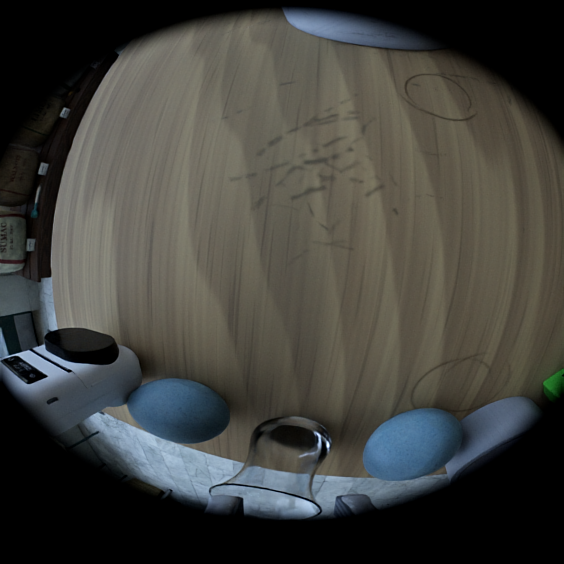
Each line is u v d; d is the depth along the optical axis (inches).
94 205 7.42
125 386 6.08
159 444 49.00
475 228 5.24
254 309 6.46
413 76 5.08
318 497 41.30
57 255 8.06
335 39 5.21
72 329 6.82
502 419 4.26
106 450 57.29
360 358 6.01
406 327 5.75
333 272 6.01
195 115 6.45
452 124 5.07
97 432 54.03
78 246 7.70
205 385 6.97
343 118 5.66
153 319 7.14
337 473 6.39
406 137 5.39
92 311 7.75
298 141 5.94
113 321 7.54
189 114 6.49
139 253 7.07
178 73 6.52
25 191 35.03
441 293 5.53
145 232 6.98
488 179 5.04
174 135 6.62
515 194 4.89
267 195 6.19
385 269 5.77
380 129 5.50
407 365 5.78
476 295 5.34
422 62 4.92
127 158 7.03
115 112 7.14
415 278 5.64
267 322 6.41
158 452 49.80
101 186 7.32
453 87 4.86
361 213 5.79
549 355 4.80
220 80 6.22
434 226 5.47
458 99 4.90
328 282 6.05
